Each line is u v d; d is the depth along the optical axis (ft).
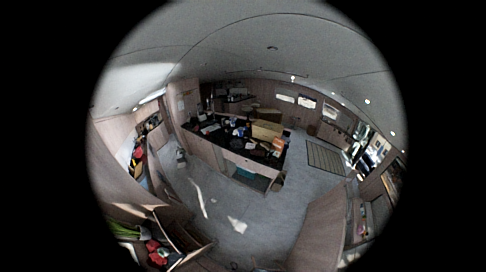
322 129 8.023
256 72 5.287
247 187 4.551
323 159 6.185
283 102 10.588
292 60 1.517
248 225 2.863
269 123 3.545
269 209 3.588
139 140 3.273
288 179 5.077
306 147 7.704
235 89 12.780
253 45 1.033
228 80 12.179
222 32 0.425
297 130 10.549
